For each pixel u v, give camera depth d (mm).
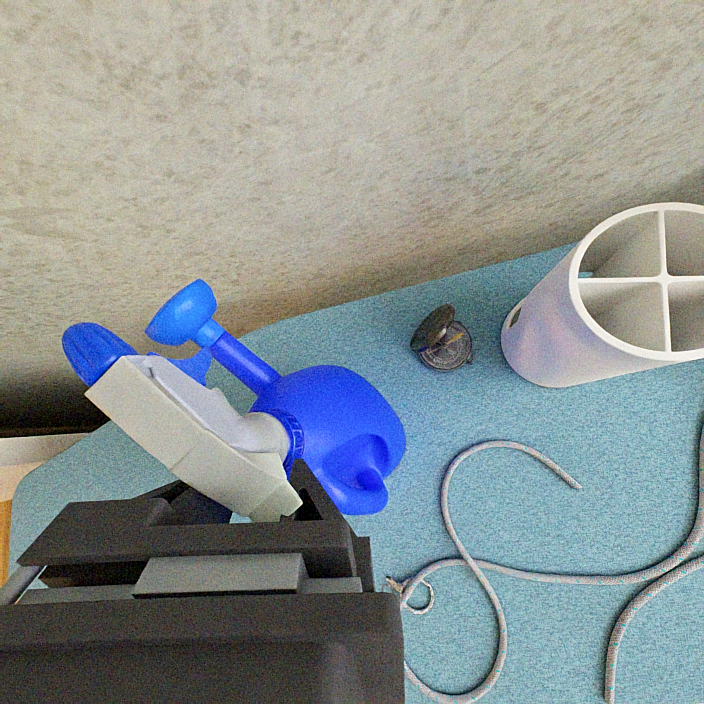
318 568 81
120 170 197
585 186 301
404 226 310
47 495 385
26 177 192
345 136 202
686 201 368
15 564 378
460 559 271
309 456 156
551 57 179
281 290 396
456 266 420
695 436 252
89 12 130
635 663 238
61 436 502
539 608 256
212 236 273
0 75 144
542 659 250
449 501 284
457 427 293
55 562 82
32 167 187
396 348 318
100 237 250
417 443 298
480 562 266
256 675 60
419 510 288
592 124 231
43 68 144
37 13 127
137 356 102
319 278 384
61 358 484
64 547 82
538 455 269
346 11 143
